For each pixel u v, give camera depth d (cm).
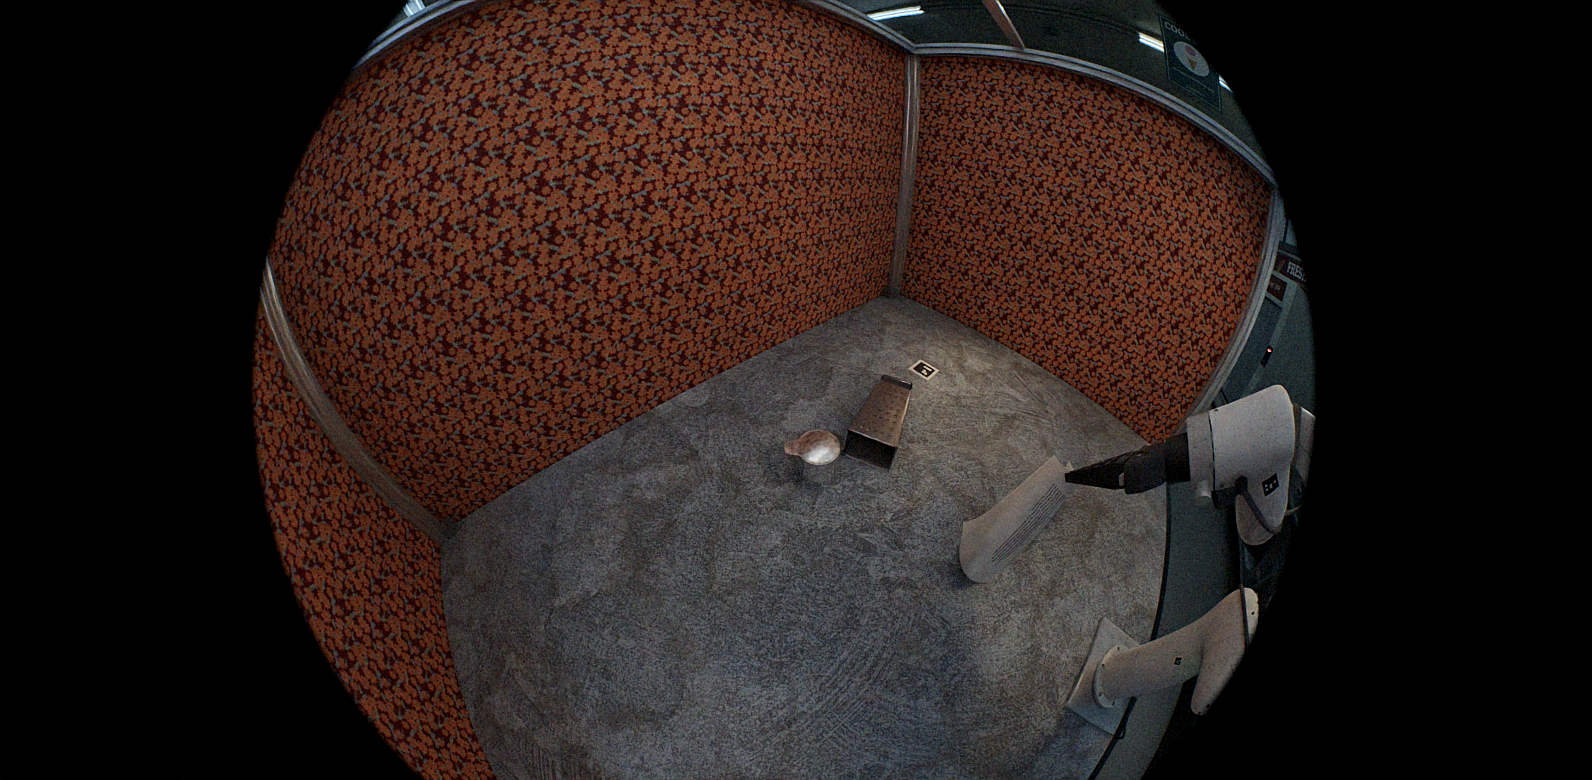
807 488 54.6
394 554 19.0
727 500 53.0
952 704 23.4
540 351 45.9
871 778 16.4
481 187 25.0
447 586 29.1
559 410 53.8
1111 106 23.3
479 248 29.7
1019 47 30.5
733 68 38.9
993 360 82.2
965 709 22.1
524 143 26.2
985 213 73.2
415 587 20.3
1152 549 28.3
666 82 34.3
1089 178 41.4
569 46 19.9
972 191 72.6
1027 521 29.4
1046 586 33.5
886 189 85.1
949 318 101.5
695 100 39.6
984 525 38.7
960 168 71.2
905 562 42.5
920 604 36.8
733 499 53.1
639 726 22.1
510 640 26.8
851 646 33.2
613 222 44.3
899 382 71.4
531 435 51.0
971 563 34.9
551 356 48.0
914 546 44.4
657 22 24.9
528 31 13.2
